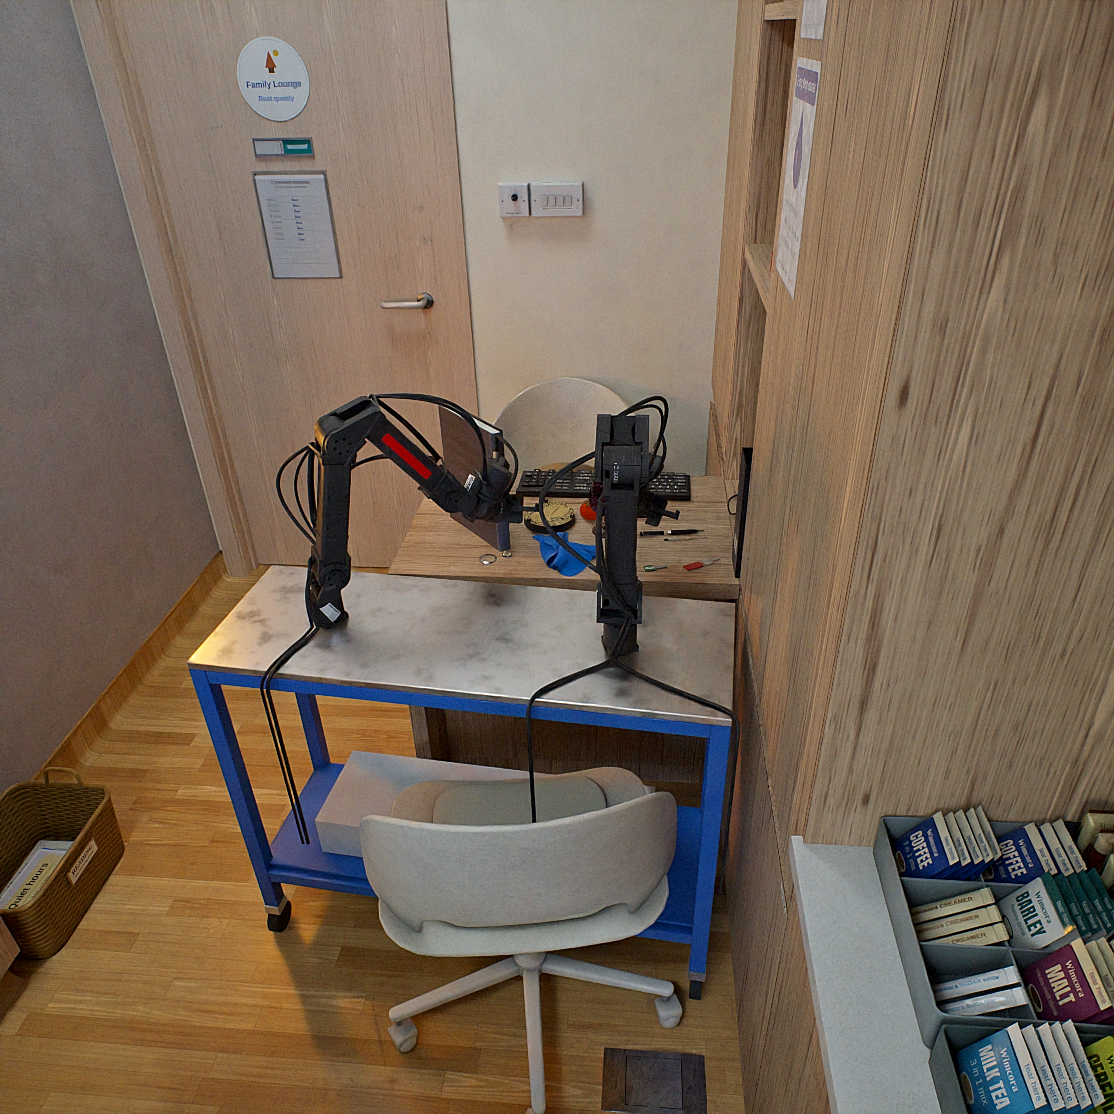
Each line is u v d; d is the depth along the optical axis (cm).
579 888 132.8
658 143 236.8
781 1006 118.7
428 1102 165.4
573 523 203.3
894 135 75.2
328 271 271.0
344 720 257.9
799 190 121.4
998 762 96.7
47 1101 167.4
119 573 260.8
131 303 263.2
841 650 90.6
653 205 245.3
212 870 212.7
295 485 160.3
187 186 261.7
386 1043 175.2
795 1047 108.2
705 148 236.4
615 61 227.4
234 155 255.7
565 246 253.5
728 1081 167.2
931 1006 83.0
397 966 189.6
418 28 234.2
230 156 256.0
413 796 173.8
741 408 211.5
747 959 153.8
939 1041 80.6
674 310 260.5
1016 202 66.7
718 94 229.3
